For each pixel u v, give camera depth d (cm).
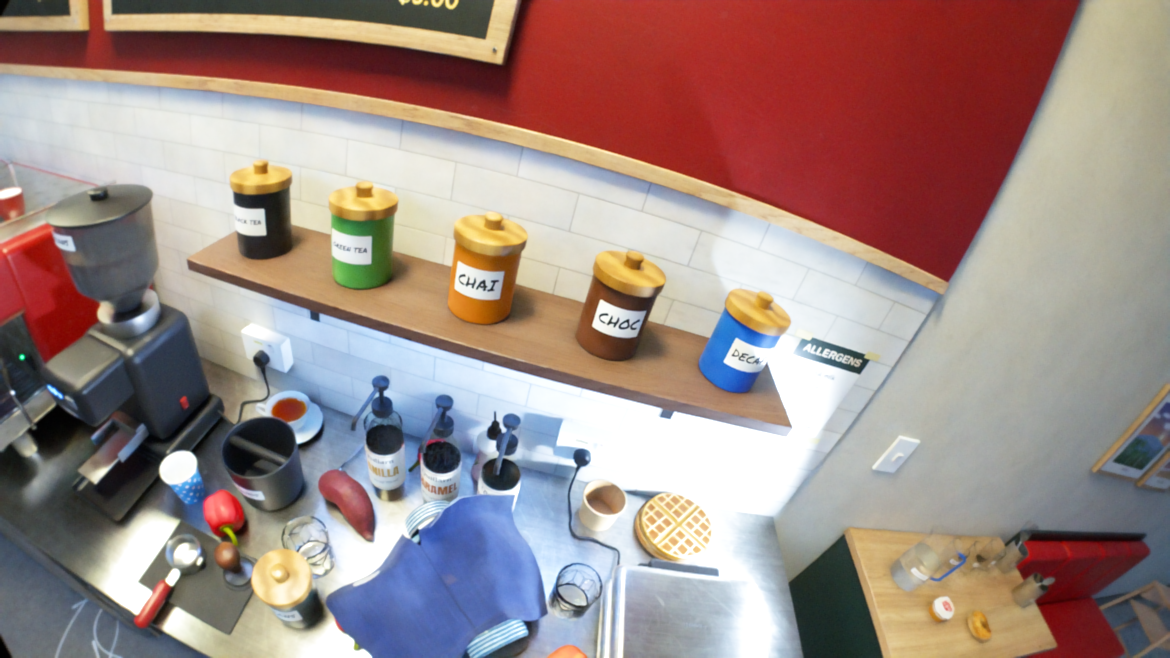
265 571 50.2
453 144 62.0
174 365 63.0
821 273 69.4
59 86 51.4
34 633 63.1
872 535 107.8
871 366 78.8
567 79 56.2
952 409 85.4
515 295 70.6
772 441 90.5
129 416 58.7
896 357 77.3
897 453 92.0
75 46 47.1
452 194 66.3
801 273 69.8
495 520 76.2
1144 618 124.9
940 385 81.9
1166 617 182.3
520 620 58.8
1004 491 102.8
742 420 60.9
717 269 70.5
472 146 62.1
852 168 59.4
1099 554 115.3
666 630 63.4
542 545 83.7
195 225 70.4
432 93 57.6
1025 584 91.3
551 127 59.9
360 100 57.4
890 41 48.6
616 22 51.6
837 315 73.4
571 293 74.5
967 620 84.7
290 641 51.5
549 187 65.1
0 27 39.9
